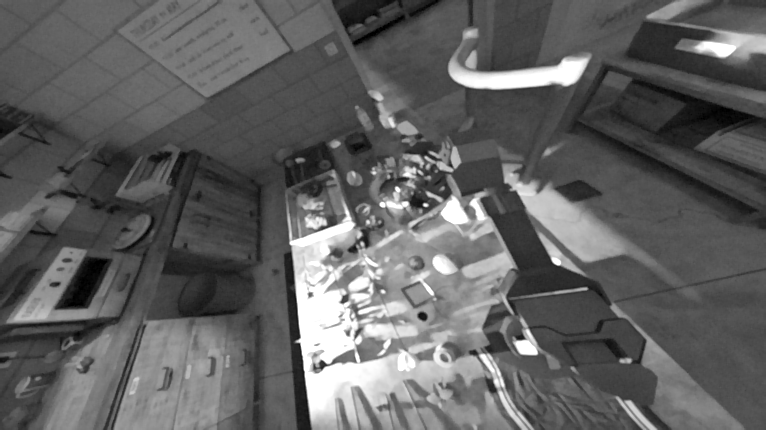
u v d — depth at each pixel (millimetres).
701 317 1011
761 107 845
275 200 2694
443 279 702
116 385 1000
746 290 1005
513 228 276
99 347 1136
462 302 649
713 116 1255
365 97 2172
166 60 1558
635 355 207
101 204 1602
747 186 1044
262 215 2629
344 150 1271
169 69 1608
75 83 1571
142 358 1116
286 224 2387
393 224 881
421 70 3069
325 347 724
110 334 1159
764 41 786
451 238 764
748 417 841
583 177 1526
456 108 2383
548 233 1421
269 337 1748
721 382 903
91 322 1162
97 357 1101
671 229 1212
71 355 1184
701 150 1182
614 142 1576
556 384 496
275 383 1544
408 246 807
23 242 1368
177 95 1785
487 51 2022
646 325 1059
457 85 2594
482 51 2050
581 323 238
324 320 774
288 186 1230
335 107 2197
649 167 1411
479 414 515
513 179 1673
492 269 667
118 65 1536
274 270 2079
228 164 2541
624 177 1433
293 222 1036
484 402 523
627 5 1940
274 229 2415
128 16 1340
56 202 1593
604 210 1376
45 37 1341
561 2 1796
